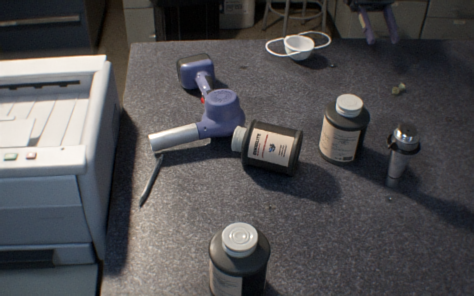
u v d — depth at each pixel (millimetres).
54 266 878
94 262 921
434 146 1037
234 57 1271
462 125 1096
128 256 807
